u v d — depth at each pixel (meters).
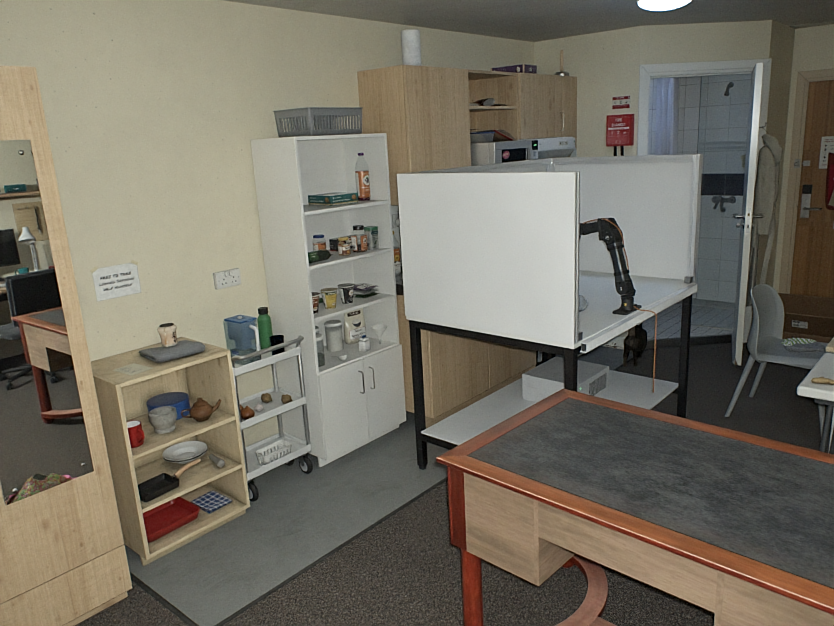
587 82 5.211
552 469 2.041
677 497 1.851
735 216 4.599
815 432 3.874
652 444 2.168
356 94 4.053
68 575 2.490
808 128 5.512
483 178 2.959
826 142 5.451
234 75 3.413
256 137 3.559
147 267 3.194
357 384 3.817
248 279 3.636
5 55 2.640
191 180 3.308
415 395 3.579
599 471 2.014
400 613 2.571
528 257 2.898
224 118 3.401
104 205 3.004
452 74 4.108
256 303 3.696
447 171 3.518
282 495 3.487
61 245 2.323
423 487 3.493
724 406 4.296
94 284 3.015
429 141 4.026
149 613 2.645
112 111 2.978
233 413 3.167
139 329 3.203
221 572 2.878
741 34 4.920
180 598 2.724
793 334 4.945
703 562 1.584
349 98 4.015
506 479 1.996
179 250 3.307
